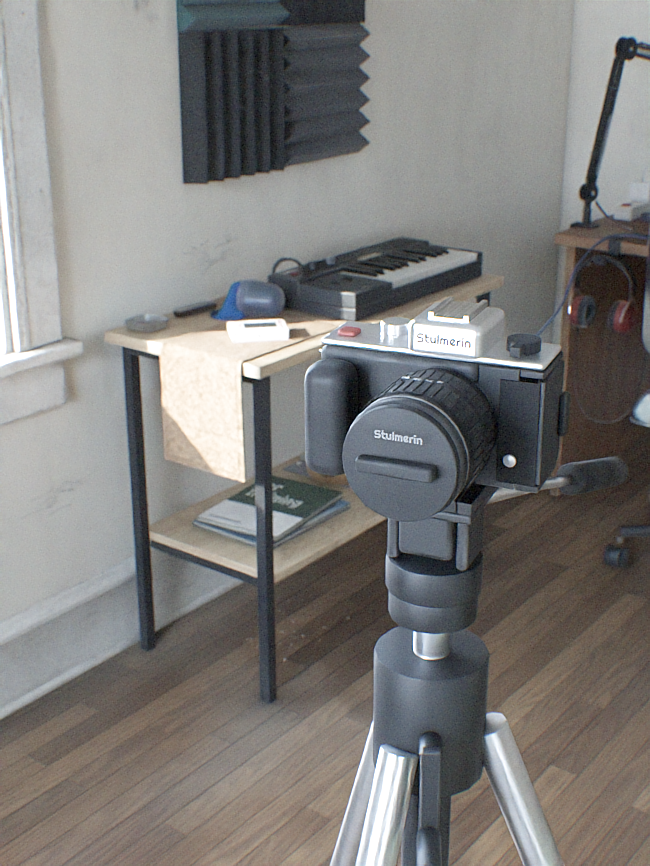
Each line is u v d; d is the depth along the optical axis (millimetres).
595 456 3609
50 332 2315
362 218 3080
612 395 3615
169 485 2707
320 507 2637
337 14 2761
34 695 2485
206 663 2617
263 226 2779
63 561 2496
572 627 2758
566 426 661
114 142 2370
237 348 2285
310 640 2707
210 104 2518
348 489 2793
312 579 2980
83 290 2386
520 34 3512
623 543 3165
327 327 2420
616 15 3664
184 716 2430
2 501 2333
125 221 2436
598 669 2591
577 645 2684
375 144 3058
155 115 2441
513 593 2910
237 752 2317
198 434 2322
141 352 2410
